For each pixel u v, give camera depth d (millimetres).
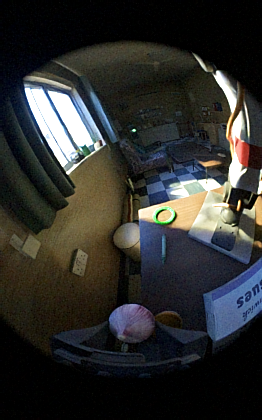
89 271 573
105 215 991
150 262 264
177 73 1167
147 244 308
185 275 199
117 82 1783
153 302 181
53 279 327
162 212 372
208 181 1376
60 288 336
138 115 3380
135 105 3033
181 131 3683
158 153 1952
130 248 799
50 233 411
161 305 169
